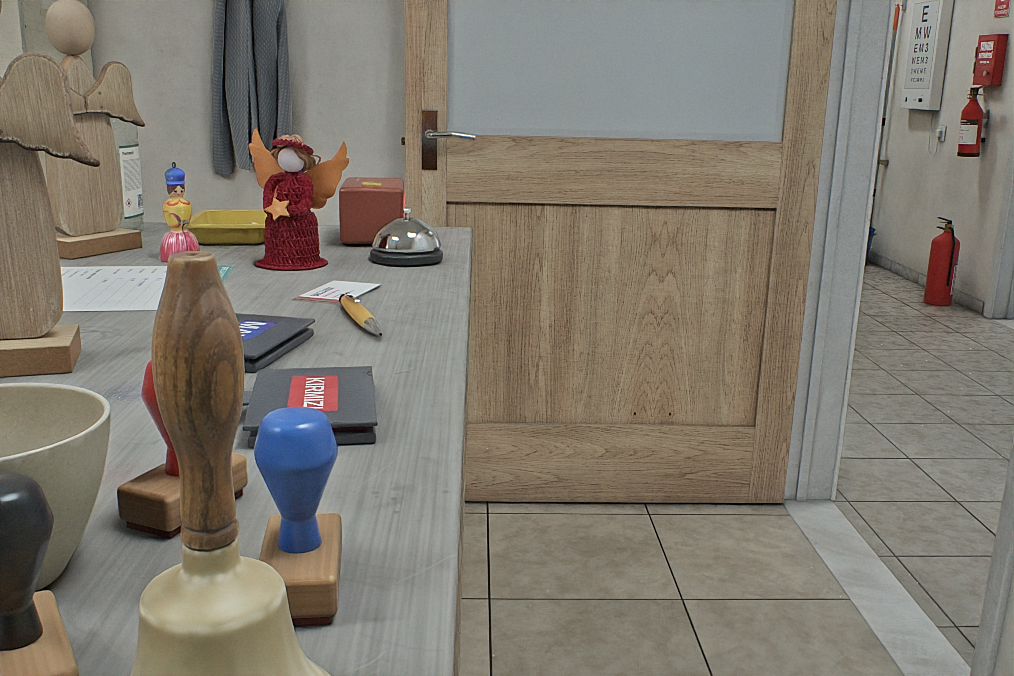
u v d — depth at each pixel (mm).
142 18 2504
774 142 2428
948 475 2943
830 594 2236
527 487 2667
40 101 633
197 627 275
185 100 2564
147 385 437
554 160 2425
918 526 2594
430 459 536
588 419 2632
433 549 434
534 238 2491
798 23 2350
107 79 1094
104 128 1111
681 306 2552
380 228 1096
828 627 2099
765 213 2491
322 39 2533
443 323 833
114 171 1132
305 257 1053
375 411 568
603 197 2454
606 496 2681
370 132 2602
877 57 2421
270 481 370
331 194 1070
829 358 2637
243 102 2439
